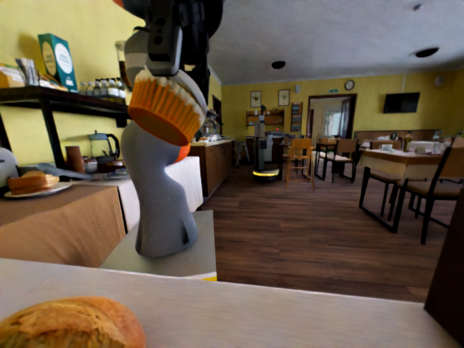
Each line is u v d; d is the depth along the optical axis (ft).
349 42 11.444
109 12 5.251
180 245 1.954
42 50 3.462
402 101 17.475
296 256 4.712
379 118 18.331
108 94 4.150
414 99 17.289
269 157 19.416
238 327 0.678
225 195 9.627
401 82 17.333
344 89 18.197
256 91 19.438
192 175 5.733
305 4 7.990
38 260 1.772
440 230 5.786
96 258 2.408
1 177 2.470
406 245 5.064
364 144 17.213
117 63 5.566
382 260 4.494
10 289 0.874
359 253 4.773
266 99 19.540
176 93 0.424
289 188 10.611
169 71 0.392
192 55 0.589
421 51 12.791
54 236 1.910
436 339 0.624
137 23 6.437
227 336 0.648
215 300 0.791
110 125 5.336
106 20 5.153
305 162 18.938
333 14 8.707
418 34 10.680
